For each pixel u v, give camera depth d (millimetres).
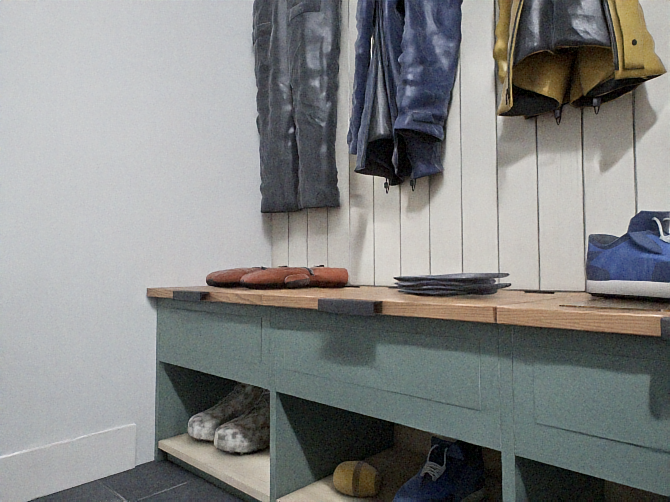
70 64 1277
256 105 1722
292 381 1009
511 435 690
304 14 1470
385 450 1311
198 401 1493
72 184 1270
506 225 1147
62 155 1255
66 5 1276
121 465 1326
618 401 598
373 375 861
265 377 1070
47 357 1216
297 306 958
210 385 1525
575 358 633
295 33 1502
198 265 1532
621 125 989
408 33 1179
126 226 1369
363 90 1267
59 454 1217
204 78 1570
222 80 1621
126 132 1379
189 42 1535
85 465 1260
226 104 1629
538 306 668
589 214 1025
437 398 771
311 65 1459
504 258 1148
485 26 1199
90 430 1284
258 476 1151
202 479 1276
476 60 1213
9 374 1157
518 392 684
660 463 569
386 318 847
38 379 1200
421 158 1224
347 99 1510
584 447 625
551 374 653
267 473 1167
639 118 968
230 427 1291
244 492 1158
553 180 1077
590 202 1024
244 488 1113
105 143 1335
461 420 743
